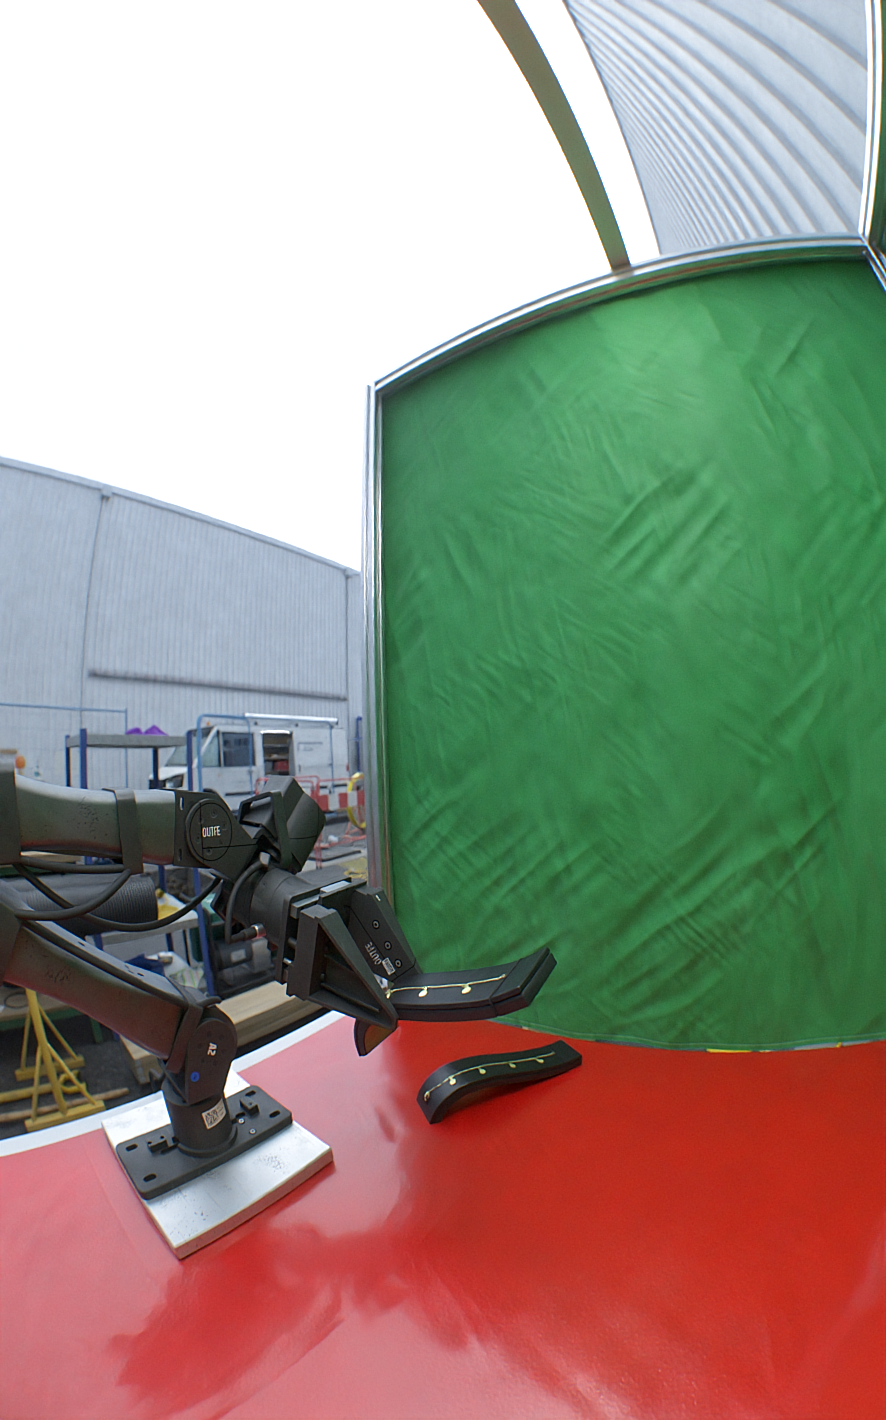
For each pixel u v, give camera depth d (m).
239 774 9.423
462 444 0.673
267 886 0.380
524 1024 0.581
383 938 0.392
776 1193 0.190
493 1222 0.258
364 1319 0.166
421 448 0.719
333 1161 0.333
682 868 0.473
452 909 0.654
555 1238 0.231
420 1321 0.166
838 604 0.371
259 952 2.582
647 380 0.499
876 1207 0.112
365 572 0.736
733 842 0.442
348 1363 0.128
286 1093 0.433
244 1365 0.109
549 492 0.589
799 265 0.335
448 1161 0.338
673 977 0.466
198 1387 0.080
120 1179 0.235
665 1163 0.280
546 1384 0.107
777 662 0.417
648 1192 0.253
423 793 0.690
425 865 0.683
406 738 0.715
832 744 0.376
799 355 0.367
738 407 0.429
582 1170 0.302
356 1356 0.134
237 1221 0.233
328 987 0.331
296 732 10.925
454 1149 0.354
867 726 0.348
